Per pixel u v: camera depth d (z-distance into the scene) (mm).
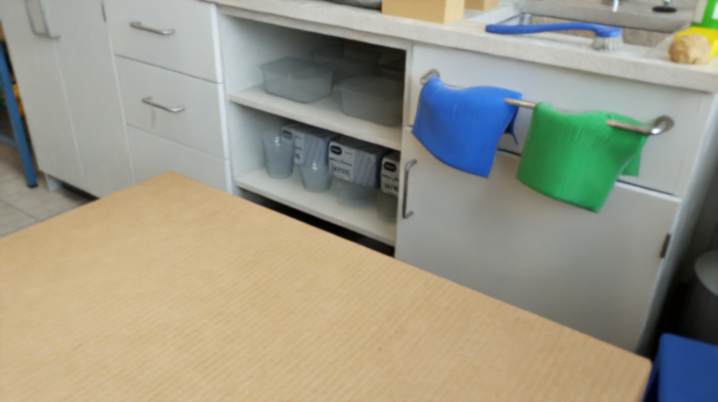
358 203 1672
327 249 1164
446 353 922
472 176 1282
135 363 899
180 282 1077
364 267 1113
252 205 1309
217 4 1556
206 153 1787
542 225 1229
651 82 1033
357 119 1515
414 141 1335
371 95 1681
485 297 1035
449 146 1209
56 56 2054
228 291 1058
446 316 994
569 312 1268
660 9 1366
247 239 1196
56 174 2370
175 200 1323
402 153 1366
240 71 1677
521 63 1150
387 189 1707
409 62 1290
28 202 2415
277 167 1863
